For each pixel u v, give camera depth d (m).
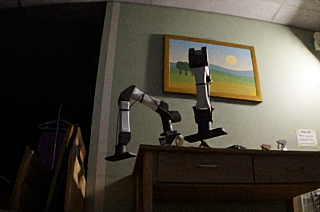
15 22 2.792
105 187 1.929
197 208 1.964
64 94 4.211
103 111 2.150
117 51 2.383
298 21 2.787
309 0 2.510
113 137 2.081
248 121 2.304
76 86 4.008
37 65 3.521
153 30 2.530
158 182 1.509
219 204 1.997
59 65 3.537
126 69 2.325
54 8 2.653
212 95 2.320
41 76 3.757
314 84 2.585
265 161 1.557
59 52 3.296
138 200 1.830
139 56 2.395
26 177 1.324
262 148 2.138
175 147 1.481
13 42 3.085
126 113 1.776
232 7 2.666
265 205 2.041
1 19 2.733
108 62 2.327
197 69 1.408
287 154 1.583
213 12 2.734
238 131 2.254
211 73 2.413
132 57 2.380
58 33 2.991
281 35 2.772
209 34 2.612
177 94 2.303
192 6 2.671
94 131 2.077
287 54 2.678
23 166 1.386
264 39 2.705
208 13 2.723
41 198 1.572
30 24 2.836
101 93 2.206
